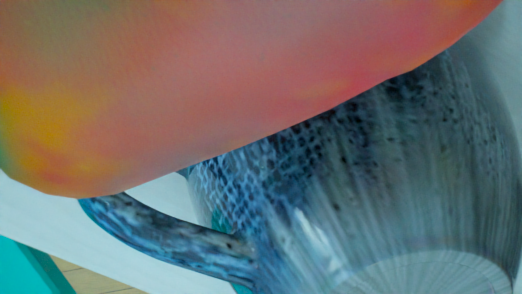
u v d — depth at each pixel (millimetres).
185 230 158
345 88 100
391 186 147
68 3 89
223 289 225
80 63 93
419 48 96
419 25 91
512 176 161
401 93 155
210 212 168
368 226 146
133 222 159
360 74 97
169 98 96
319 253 148
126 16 88
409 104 154
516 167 164
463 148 153
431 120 154
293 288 152
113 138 101
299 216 151
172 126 100
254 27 88
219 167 165
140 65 92
